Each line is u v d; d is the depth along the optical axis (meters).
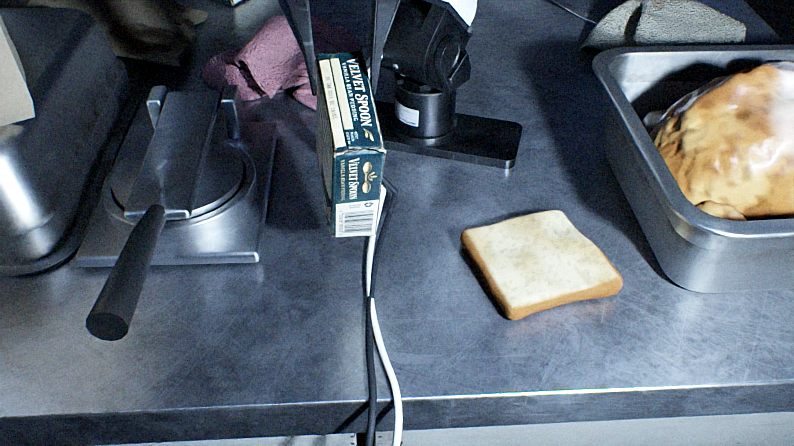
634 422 0.623
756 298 0.553
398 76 0.661
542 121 0.736
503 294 0.530
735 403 0.508
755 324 0.533
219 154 0.611
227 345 0.509
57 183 0.582
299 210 0.623
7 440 0.479
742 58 0.657
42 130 0.569
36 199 0.552
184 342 0.511
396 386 0.479
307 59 0.440
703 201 0.552
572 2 0.957
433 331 0.522
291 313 0.533
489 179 0.661
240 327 0.522
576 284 0.540
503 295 0.529
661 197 0.531
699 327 0.530
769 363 0.505
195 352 0.504
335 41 0.799
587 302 0.547
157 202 0.537
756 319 0.536
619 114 0.572
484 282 0.553
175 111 0.632
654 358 0.507
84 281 0.555
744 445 0.666
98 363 0.496
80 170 0.622
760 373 0.499
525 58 0.838
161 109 0.648
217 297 0.544
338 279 0.561
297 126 0.722
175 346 0.508
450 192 0.646
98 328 0.427
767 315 0.540
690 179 0.550
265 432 0.494
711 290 0.540
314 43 0.771
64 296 0.542
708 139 0.538
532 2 0.955
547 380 0.491
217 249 0.562
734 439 0.656
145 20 0.834
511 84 0.792
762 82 0.533
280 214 0.619
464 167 0.674
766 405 0.513
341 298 0.546
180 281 0.556
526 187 0.653
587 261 0.555
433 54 0.596
